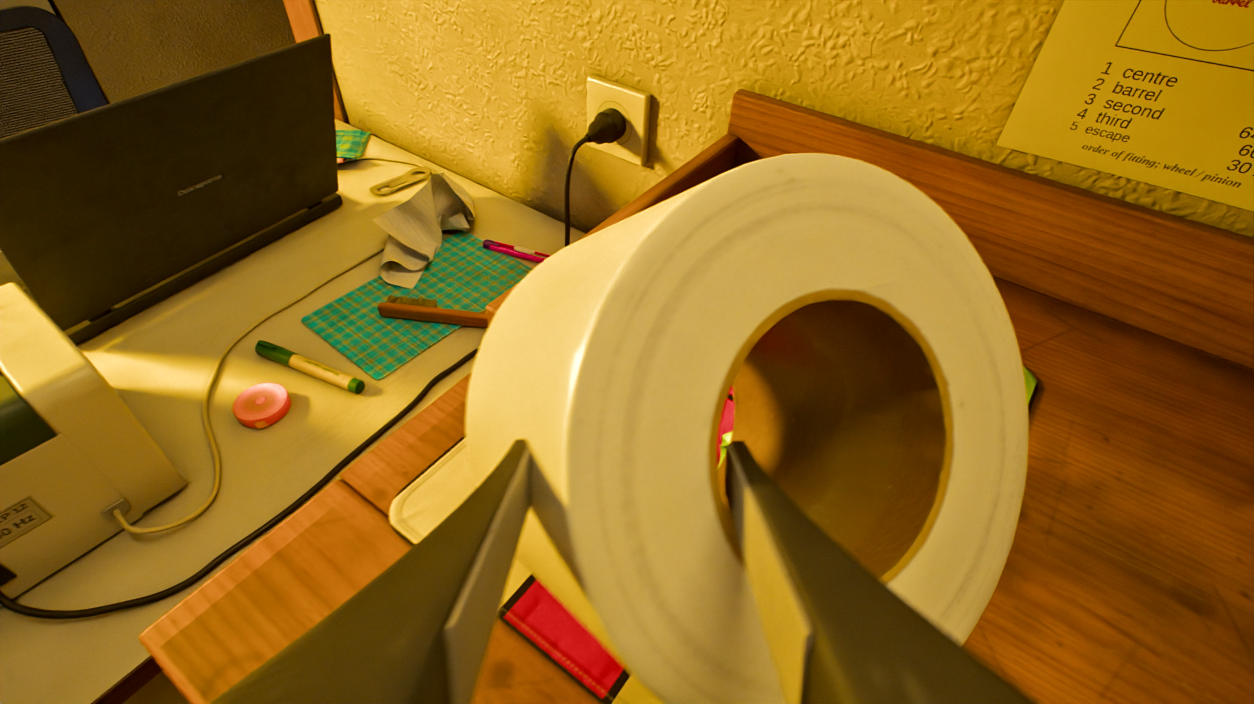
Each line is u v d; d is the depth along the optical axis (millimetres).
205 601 347
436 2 824
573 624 341
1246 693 329
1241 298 472
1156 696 326
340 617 91
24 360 472
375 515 386
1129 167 485
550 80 782
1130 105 465
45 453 470
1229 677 334
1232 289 472
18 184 550
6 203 552
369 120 1067
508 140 888
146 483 542
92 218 625
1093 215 497
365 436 626
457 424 436
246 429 629
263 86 682
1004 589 363
